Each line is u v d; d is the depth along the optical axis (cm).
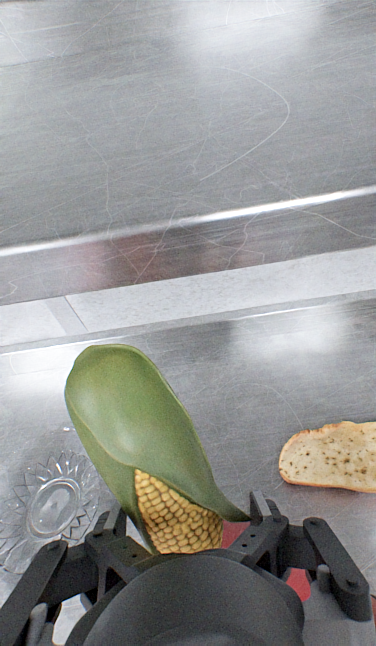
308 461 49.9
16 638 14.6
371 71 23.8
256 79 25.5
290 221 17.1
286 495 50.8
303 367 62.6
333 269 59.9
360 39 27.5
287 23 32.3
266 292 62.5
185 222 16.8
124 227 17.0
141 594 12.0
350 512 48.6
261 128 21.0
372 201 16.7
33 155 22.9
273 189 17.2
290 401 59.2
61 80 31.1
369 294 62.9
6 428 63.2
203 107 23.9
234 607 11.2
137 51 33.2
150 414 22.4
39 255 17.4
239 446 55.8
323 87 23.3
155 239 17.3
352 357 62.6
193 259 18.2
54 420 62.9
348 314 64.7
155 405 22.9
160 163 20.1
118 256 17.8
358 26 29.3
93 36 34.4
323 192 16.5
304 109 21.8
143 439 21.7
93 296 60.3
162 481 21.6
